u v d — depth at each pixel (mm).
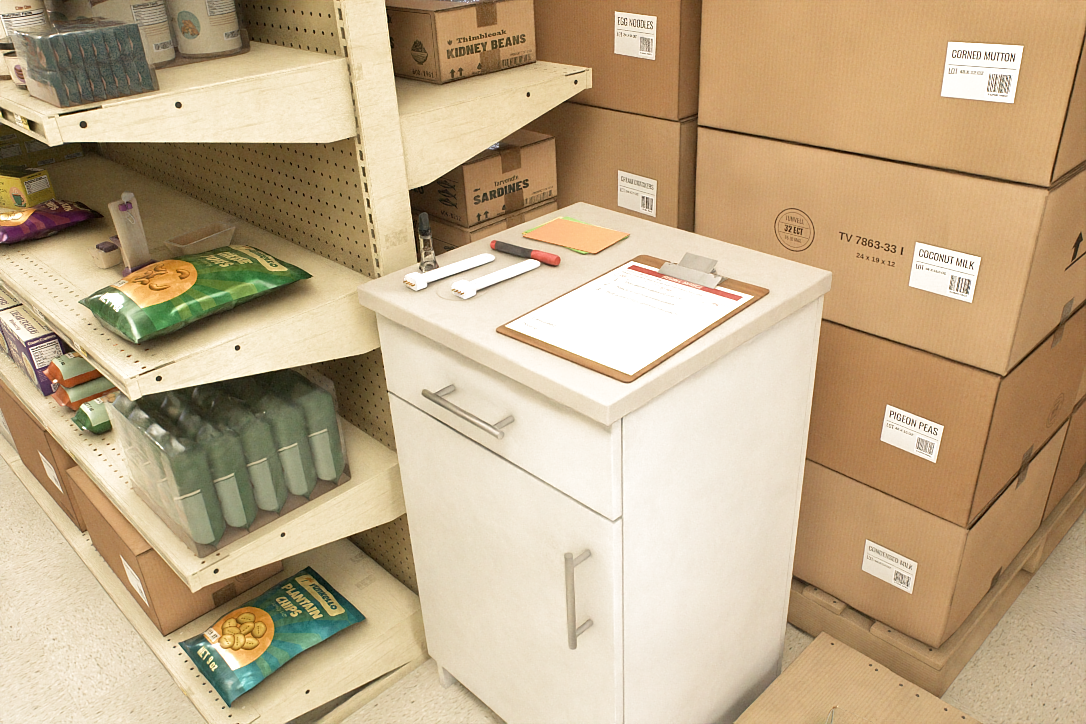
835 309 1537
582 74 1630
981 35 1210
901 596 1667
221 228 1642
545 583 1313
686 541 1284
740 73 1501
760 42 1452
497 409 1232
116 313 1271
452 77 1582
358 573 1890
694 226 1696
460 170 1616
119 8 1227
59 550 2240
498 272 1344
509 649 1480
